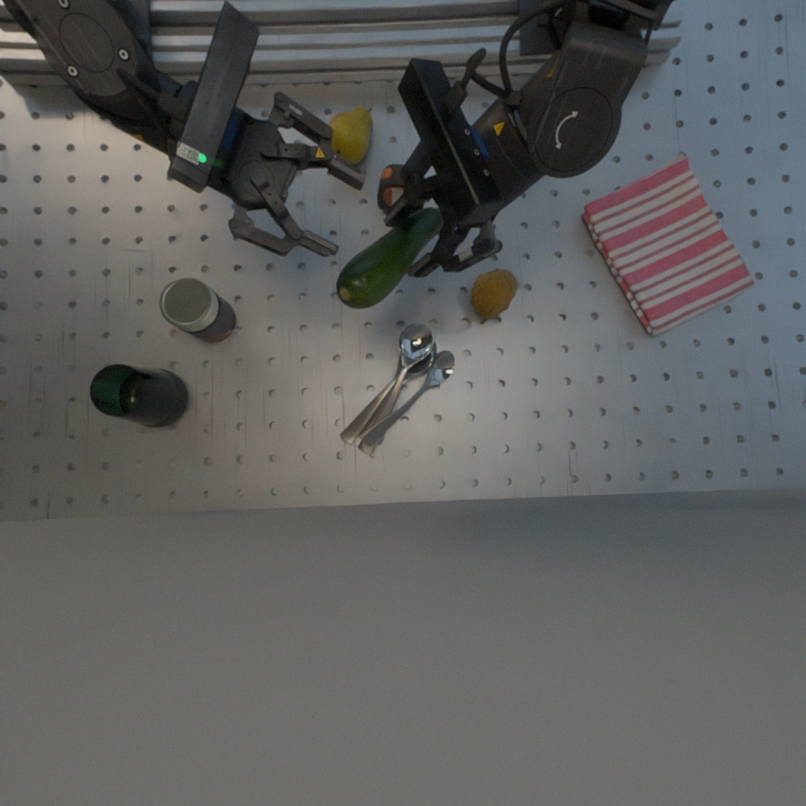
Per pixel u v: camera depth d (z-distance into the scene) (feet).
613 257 2.080
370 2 2.103
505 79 1.045
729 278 2.078
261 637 0.634
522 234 2.155
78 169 2.186
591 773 0.357
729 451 2.072
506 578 0.855
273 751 0.396
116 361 2.114
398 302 2.132
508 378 2.102
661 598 0.723
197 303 1.857
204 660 0.573
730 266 2.075
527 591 0.777
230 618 0.712
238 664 0.558
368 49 2.086
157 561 1.121
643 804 0.328
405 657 0.555
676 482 2.062
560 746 0.387
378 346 2.116
